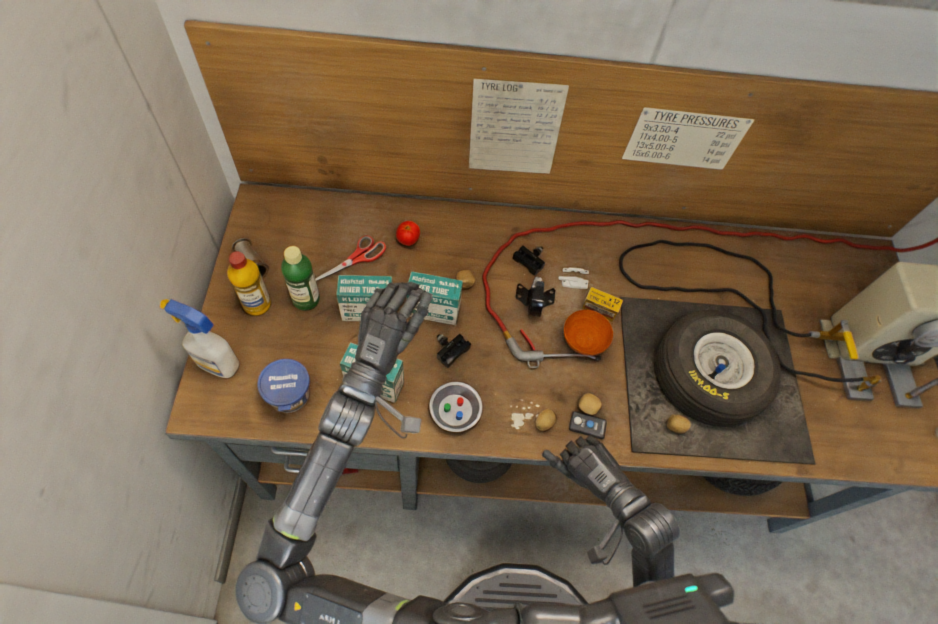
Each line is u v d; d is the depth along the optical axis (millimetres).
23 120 917
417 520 2131
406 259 1633
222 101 1471
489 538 2119
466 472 1874
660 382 1482
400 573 2045
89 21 1057
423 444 1396
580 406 1441
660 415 1466
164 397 1466
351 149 1591
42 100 955
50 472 1050
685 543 2158
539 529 2145
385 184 1704
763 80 1344
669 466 1413
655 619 660
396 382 1363
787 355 1571
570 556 2109
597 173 1623
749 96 1377
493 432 1422
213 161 1647
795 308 1648
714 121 1448
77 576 1158
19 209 923
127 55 1184
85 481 1158
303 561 1025
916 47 1280
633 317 1592
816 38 1273
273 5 1269
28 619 1003
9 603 954
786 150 1517
